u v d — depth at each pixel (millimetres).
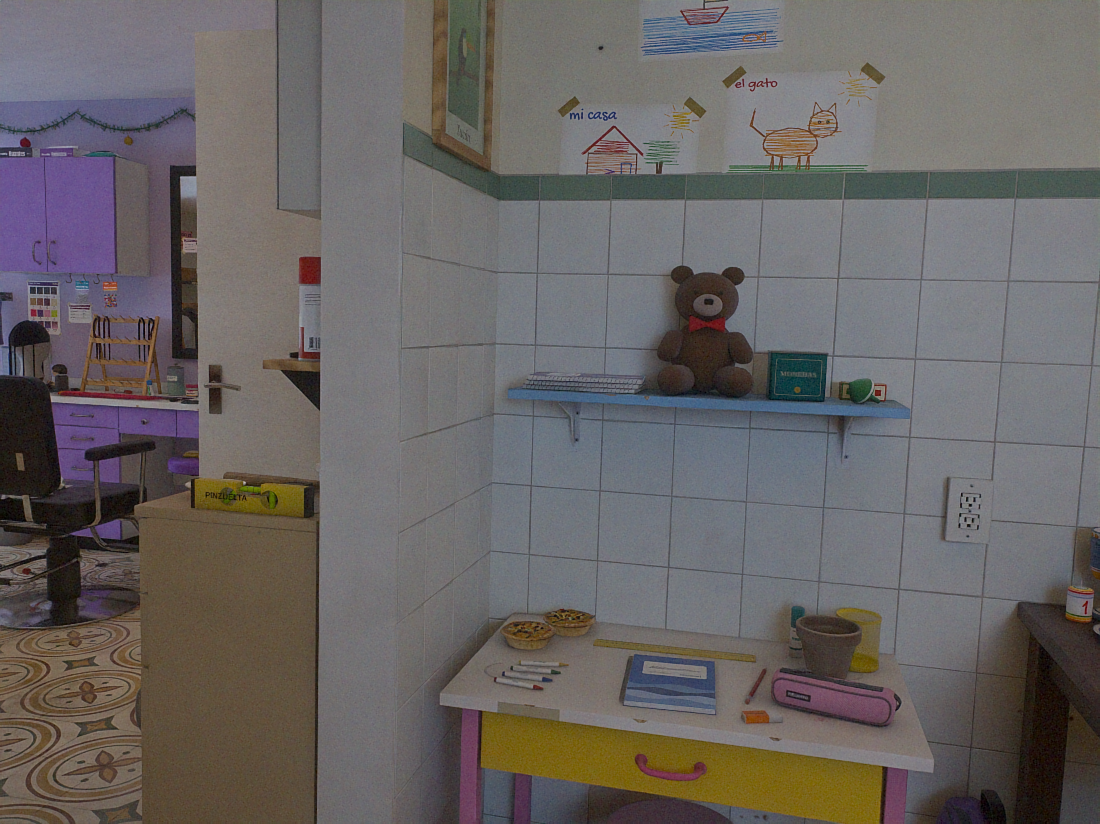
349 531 1499
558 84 1859
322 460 1499
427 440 1582
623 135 1836
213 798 1648
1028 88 1658
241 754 1626
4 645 3387
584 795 1982
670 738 1484
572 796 1989
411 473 1515
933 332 1729
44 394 3378
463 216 1695
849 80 1726
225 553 1597
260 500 1589
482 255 1818
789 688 1515
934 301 1724
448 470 1692
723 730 1432
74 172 4706
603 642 1801
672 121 1811
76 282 4817
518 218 1901
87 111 4964
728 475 1846
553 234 1886
